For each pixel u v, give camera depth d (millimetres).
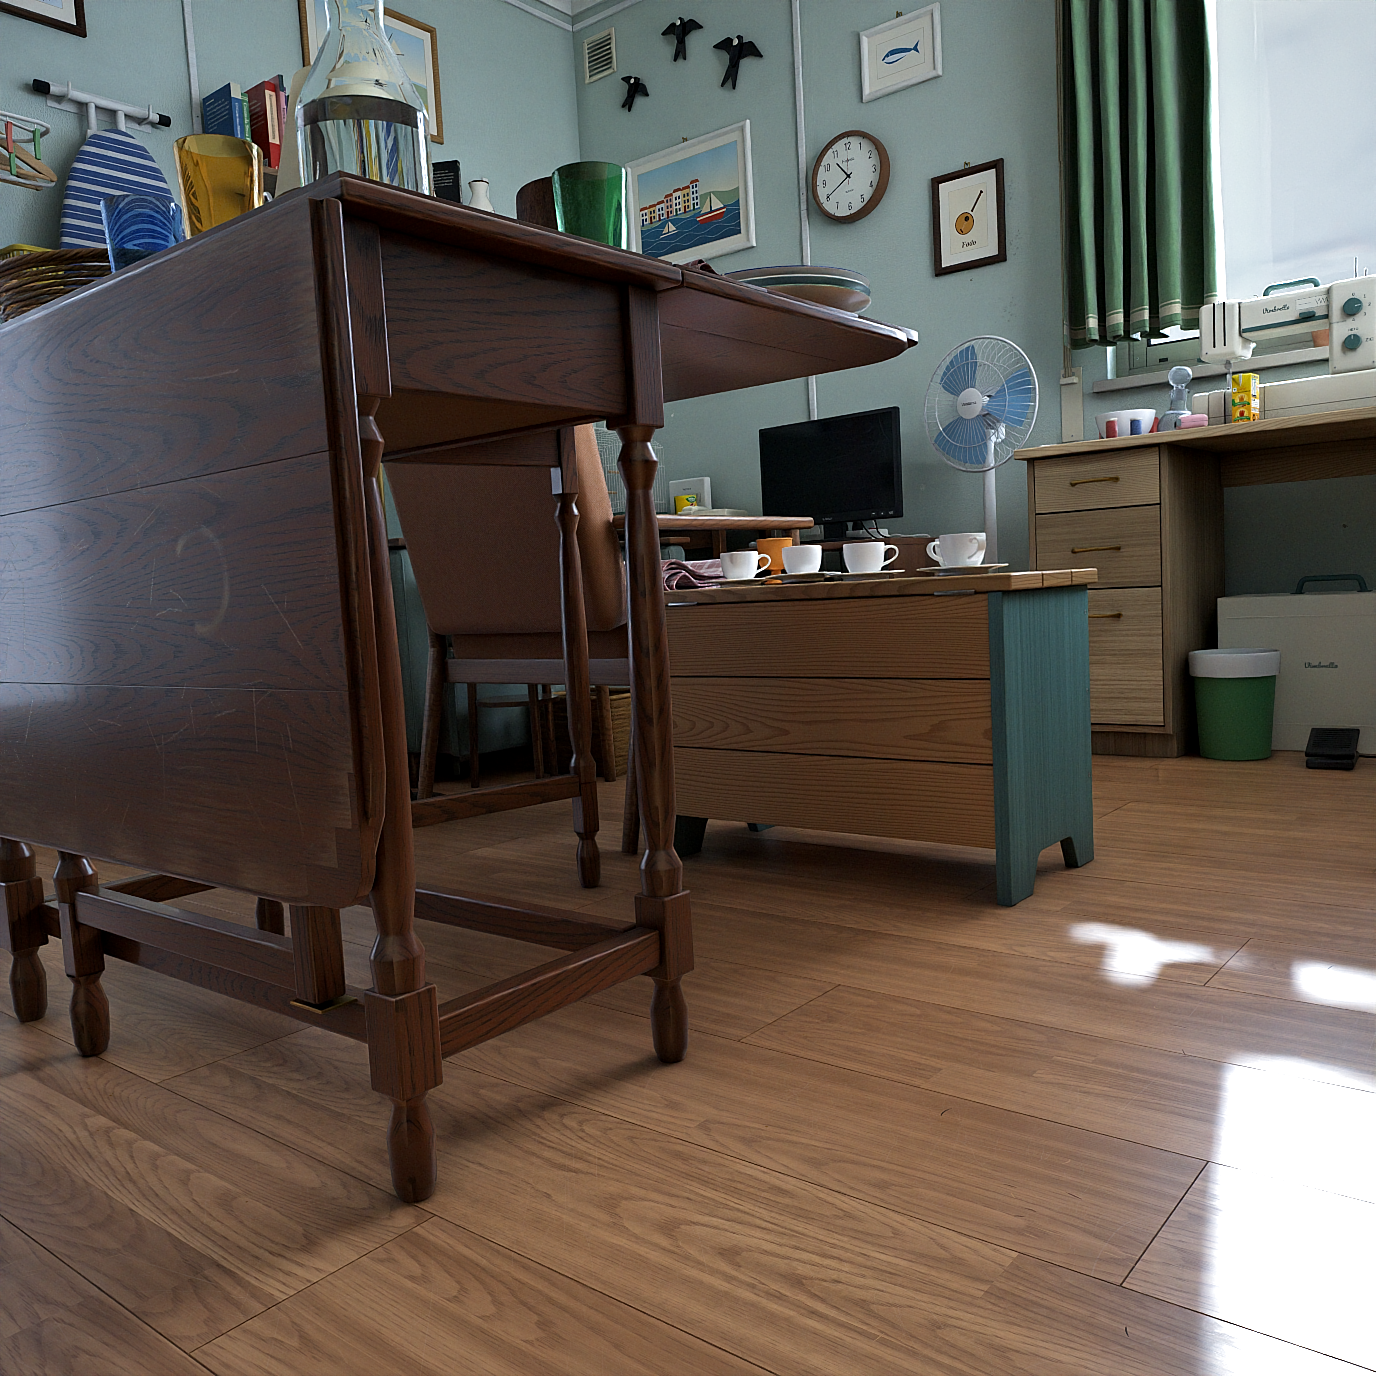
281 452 829
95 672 1049
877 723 1695
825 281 1324
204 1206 903
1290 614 2700
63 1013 1364
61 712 1103
